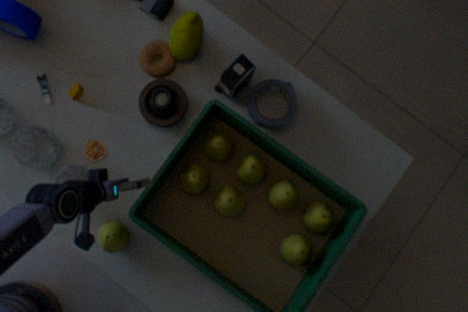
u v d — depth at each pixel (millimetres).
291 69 1119
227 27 1124
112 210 1050
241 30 1125
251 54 1119
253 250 1049
